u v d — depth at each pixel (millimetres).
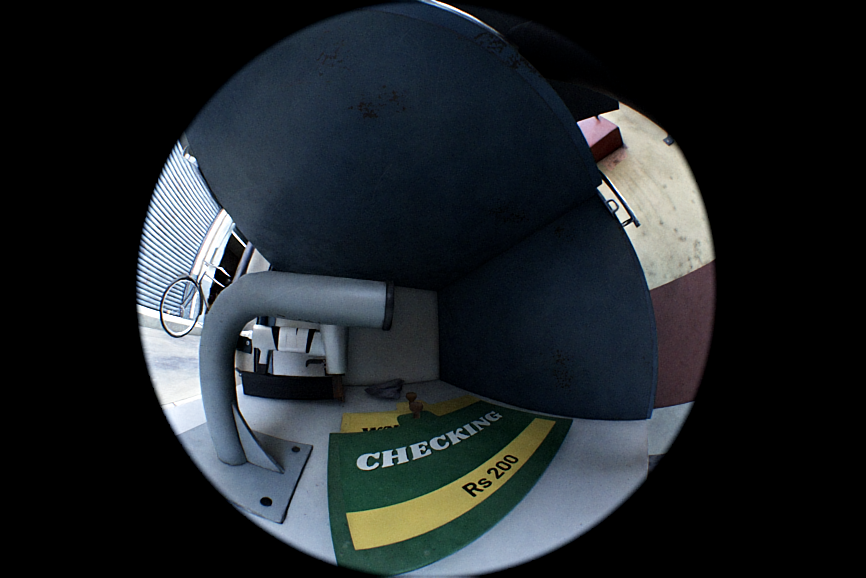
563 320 163
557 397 139
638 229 196
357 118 69
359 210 178
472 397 263
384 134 89
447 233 236
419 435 136
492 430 131
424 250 285
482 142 95
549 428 97
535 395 172
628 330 74
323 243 237
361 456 86
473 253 295
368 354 383
